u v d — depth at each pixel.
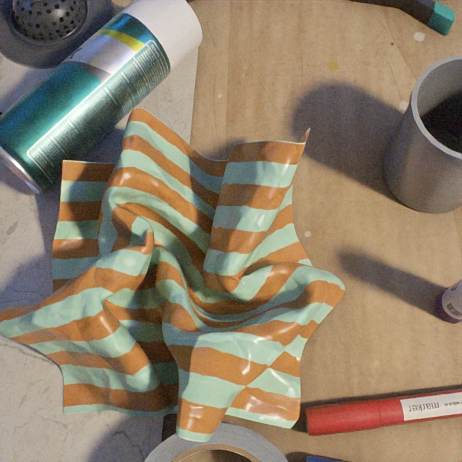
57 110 0.399
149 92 0.450
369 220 0.432
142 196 0.370
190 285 0.412
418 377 0.391
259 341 0.324
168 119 0.465
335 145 0.455
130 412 0.364
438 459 0.373
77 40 0.494
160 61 0.434
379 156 0.450
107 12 0.505
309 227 0.432
